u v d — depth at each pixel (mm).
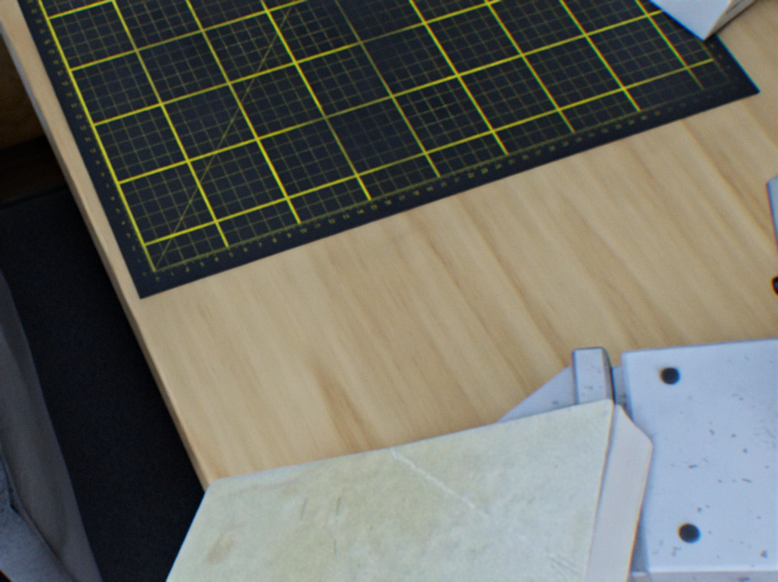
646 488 381
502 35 806
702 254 723
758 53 797
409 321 706
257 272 724
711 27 787
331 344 700
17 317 876
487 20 813
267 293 717
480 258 725
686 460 379
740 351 386
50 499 586
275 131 772
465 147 762
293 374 691
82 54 806
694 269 718
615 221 736
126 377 988
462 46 802
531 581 353
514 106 777
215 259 726
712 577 370
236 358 697
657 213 738
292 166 758
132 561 921
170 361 697
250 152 764
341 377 689
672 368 392
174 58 803
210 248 730
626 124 768
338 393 684
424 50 801
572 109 775
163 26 816
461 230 735
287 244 730
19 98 1586
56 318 1022
